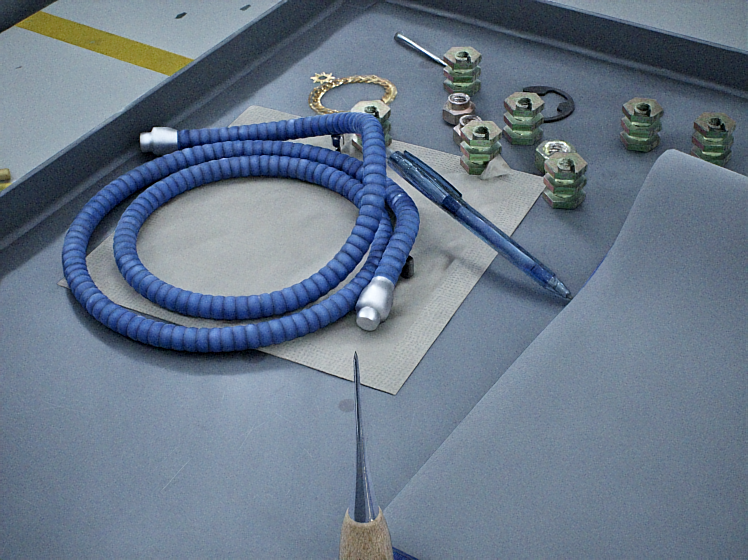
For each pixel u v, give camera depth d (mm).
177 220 811
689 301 711
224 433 671
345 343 719
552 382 669
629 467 623
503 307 740
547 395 662
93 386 700
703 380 668
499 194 821
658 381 667
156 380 703
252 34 944
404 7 1016
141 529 624
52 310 750
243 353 717
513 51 959
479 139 822
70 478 650
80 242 777
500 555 586
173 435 671
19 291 764
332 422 674
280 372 704
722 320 700
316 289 736
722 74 905
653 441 636
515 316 733
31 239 802
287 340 718
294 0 974
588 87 918
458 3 994
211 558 609
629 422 645
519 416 651
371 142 773
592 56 950
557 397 661
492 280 758
